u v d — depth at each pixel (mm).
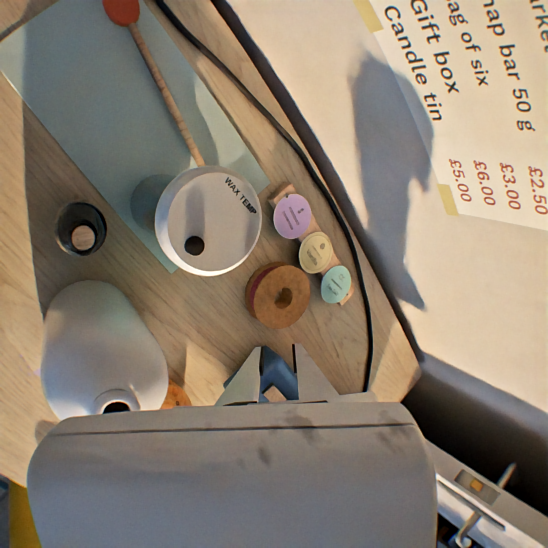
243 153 369
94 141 298
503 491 431
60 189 295
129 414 58
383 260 502
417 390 802
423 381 727
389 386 591
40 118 270
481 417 613
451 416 745
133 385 227
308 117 391
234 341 419
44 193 289
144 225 296
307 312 461
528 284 302
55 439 52
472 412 632
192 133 339
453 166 281
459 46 196
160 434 51
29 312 304
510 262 305
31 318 306
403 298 537
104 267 331
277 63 355
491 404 541
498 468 738
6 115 256
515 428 524
